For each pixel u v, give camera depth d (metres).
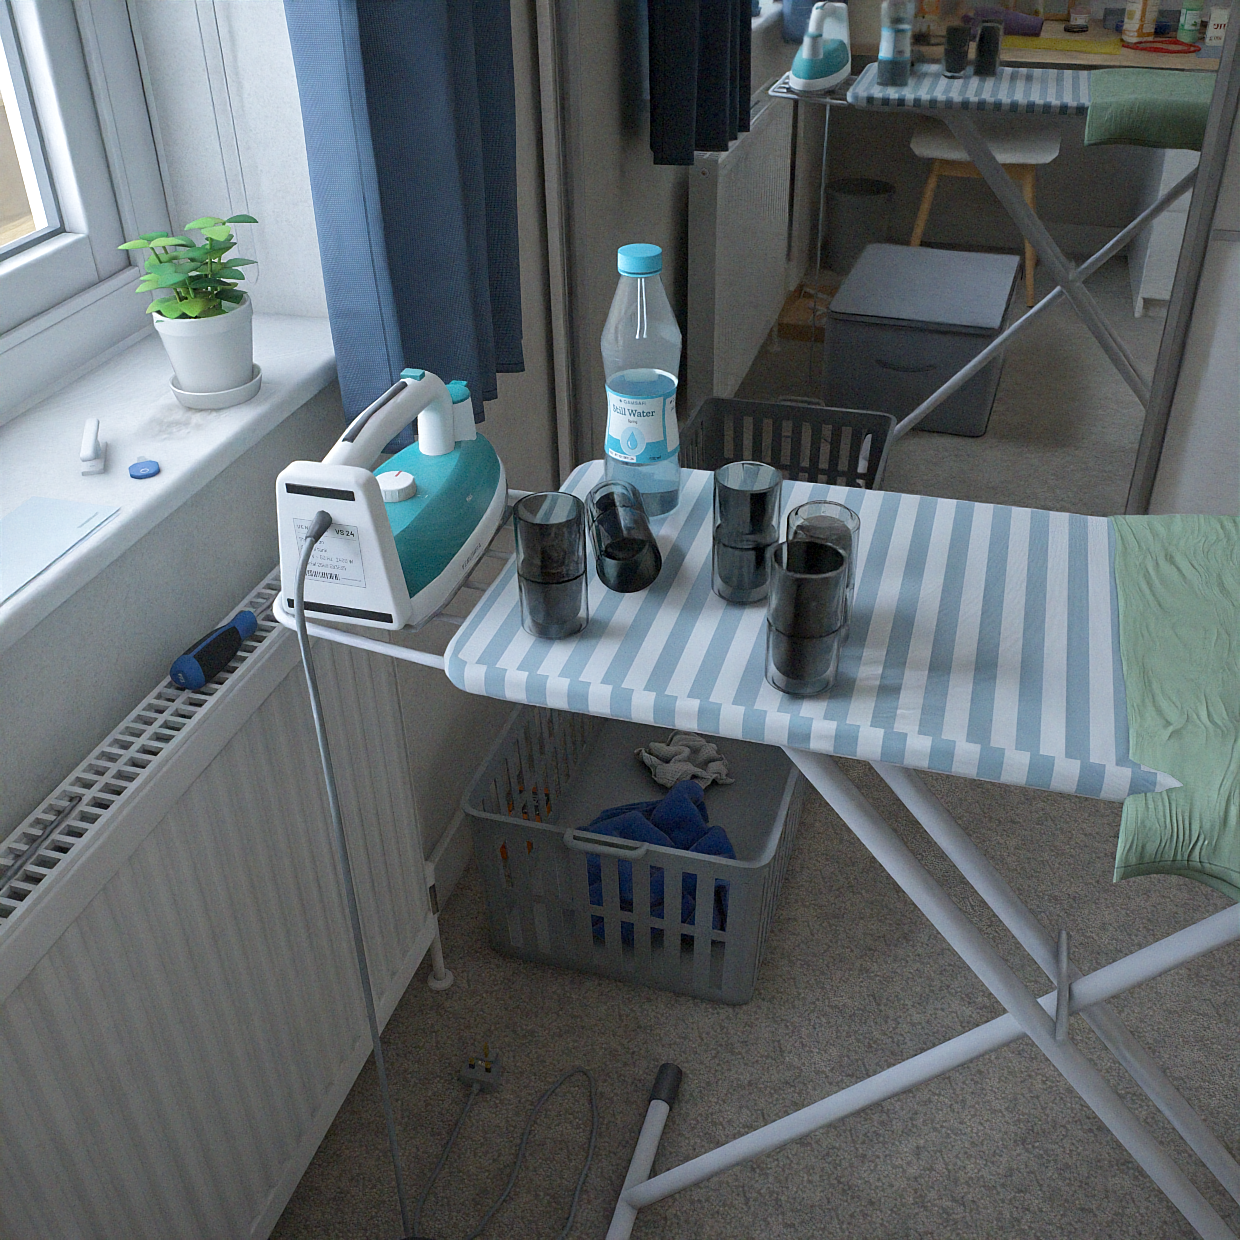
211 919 1.123
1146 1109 1.579
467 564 1.000
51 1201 0.945
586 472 1.124
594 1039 1.690
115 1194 1.035
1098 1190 1.489
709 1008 1.729
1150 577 0.955
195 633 1.199
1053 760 0.787
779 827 1.615
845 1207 1.481
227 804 1.112
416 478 1.004
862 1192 1.496
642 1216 1.478
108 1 1.242
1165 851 0.777
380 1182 1.520
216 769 1.087
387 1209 1.491
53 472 1.097
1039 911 1.861
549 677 0.870
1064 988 1.096
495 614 0.936
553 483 2.156
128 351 1.332
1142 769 0.776
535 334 1.968
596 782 2.118
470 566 1.006
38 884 0.895
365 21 1.104
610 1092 1.621
